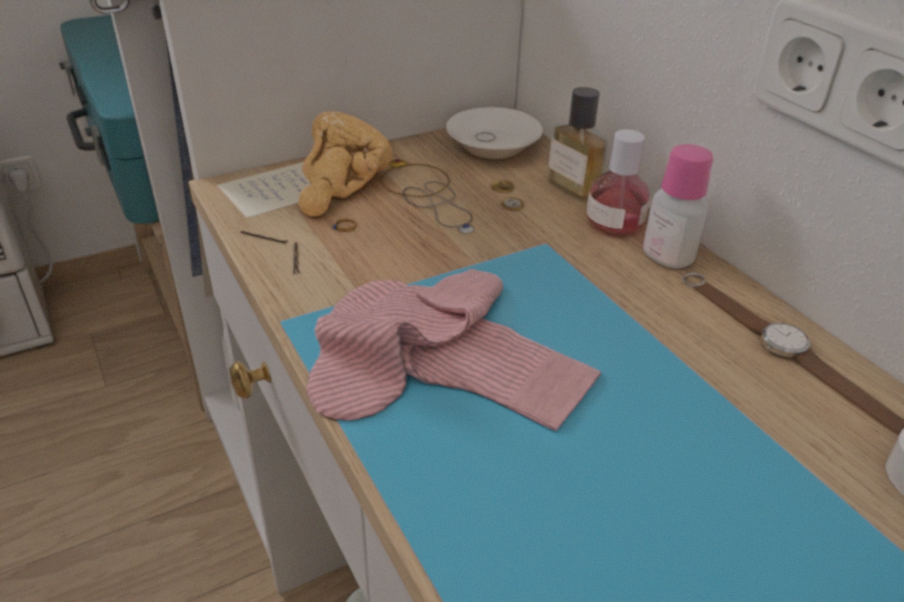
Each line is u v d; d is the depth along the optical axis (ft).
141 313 5.999
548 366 1.875
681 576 1.442
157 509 4.536
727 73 2.124
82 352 5.618
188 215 4.068
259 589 4.141
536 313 2.069
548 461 1.657
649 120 2.450
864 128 1.770
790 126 1.990
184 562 4.260
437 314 2.001
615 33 2.479
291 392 2.032
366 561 1.803
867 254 1.895
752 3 1.990
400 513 1.538
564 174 2.571
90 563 4.238
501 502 1.566
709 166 2.095
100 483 4.676
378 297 2.081
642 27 2.364
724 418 1.775
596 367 1.903
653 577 1.438
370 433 1.707
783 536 1.519
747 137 2.123
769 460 1.676
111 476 4.721
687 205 2.148
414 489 1.586
